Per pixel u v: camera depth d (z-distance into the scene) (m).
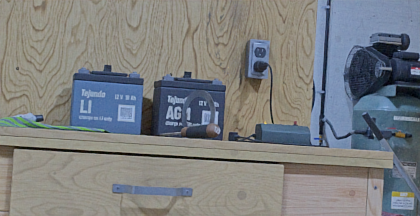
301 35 2.370
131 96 2.117
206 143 1.727
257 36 2.336
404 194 5.446
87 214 1.667
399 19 6.133
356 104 5.699
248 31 2.330
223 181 1.739
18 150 1.634
